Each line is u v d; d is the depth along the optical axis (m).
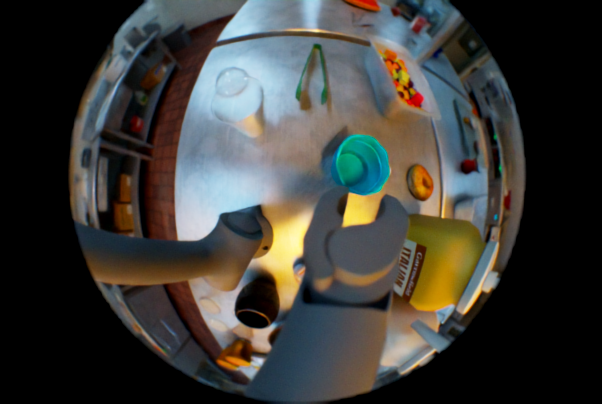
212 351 0.810
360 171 0.293
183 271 0.086
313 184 0.293
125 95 0.553
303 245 0.078
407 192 0.295
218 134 0.300
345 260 0.067
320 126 0.306
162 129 1.226
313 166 0.295
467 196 0.298
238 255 0.149
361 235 0.082
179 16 0.827
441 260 0.098
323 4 0.393
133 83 0.828
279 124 0.305
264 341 0.236
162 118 1.242
